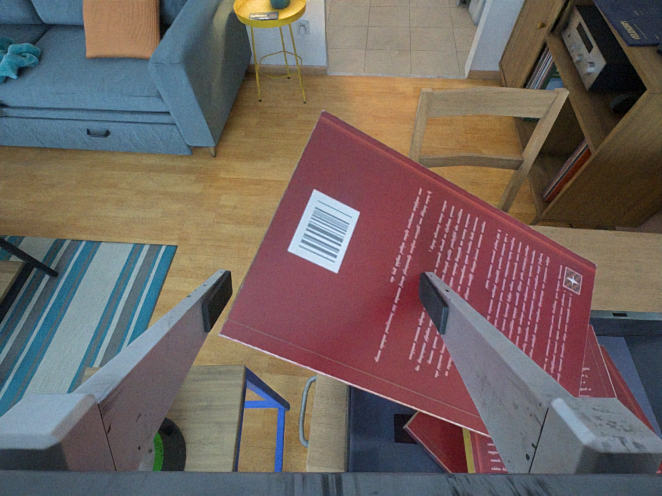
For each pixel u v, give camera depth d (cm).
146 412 8.3
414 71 233.5
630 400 25.8
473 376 10.0
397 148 195.5
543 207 147.0
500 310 16.5
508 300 16.8
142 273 157.8
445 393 14.8
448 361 15.1
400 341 14.5
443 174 184.0
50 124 182.4
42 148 206.1
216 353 138.3
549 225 164.7
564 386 16.9
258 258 13.2
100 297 152.2
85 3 164.9
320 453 54.6
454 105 86.9
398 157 16.2
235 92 202.3
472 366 10.0
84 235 171.3
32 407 5.9
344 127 15.6
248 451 120.0
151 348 8.5
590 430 5.7
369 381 13.8
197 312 11.6
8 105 174.8
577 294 18.3
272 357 136.7
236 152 198.4
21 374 135.9
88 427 6.1
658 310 64.8
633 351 33.7
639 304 65.5
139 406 8.0
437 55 242.5
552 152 161.8
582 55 131.9
